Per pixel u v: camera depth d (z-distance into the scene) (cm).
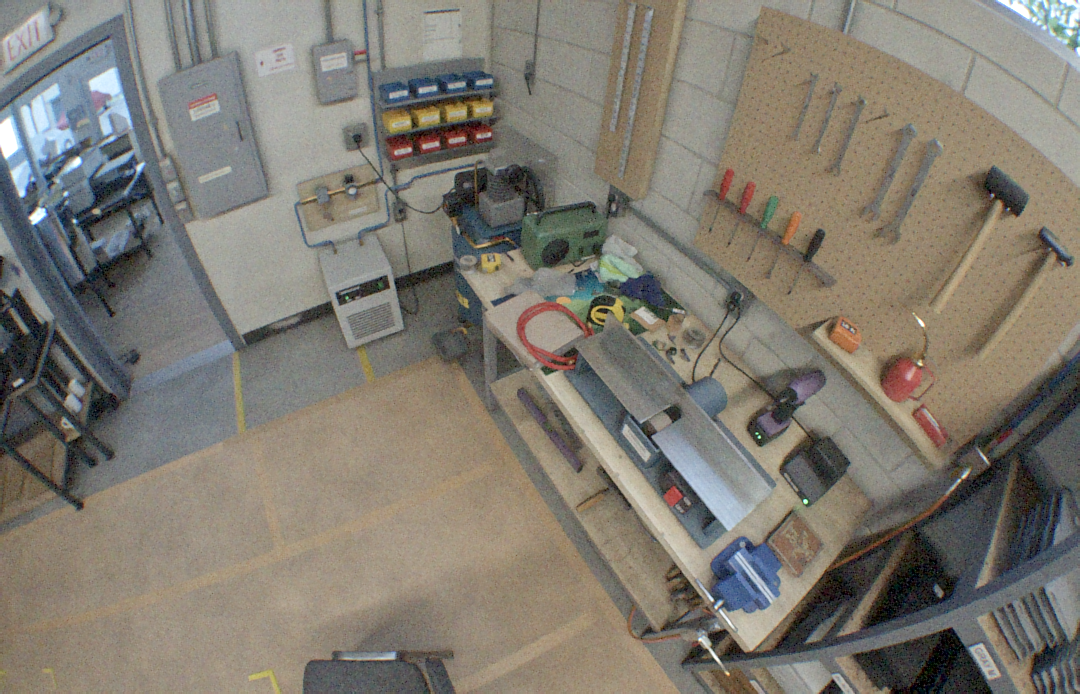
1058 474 40.0
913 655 50.0
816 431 110.8
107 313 238.7
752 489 83.6
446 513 177.7
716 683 119.9
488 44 189.5
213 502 162.0
